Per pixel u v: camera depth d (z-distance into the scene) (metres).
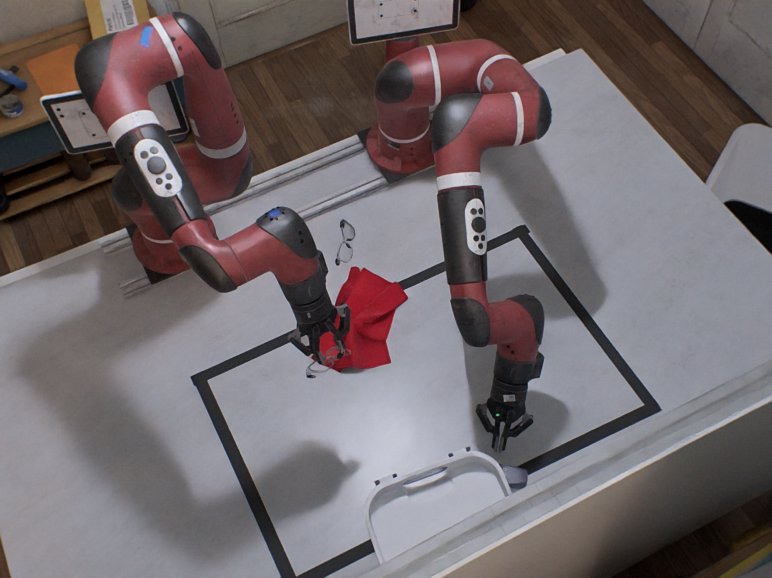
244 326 2.127
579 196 2.302
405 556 1.022
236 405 2.018
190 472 1.938
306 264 1.522
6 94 2.867
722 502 1.687
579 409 1.989
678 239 2.222
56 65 2.948
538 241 2.232
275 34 3.553
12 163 2.950
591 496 1.059
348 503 1.890
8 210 3.123
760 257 2.187
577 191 2.311
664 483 1.227
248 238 1.469
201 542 1.857
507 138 1.684
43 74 2.928
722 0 3.282
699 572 1.597
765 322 2.092
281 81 3.543
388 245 2.239
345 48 3.629
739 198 2.670
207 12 3.318
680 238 2.223
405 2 1.930
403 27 1.987
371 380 2.041
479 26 3.672
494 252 2.218
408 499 1.551
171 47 1.515
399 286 2.154
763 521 2.572
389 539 1.515
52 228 3.190
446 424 1.978
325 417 1.996
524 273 2.183
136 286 2.161
